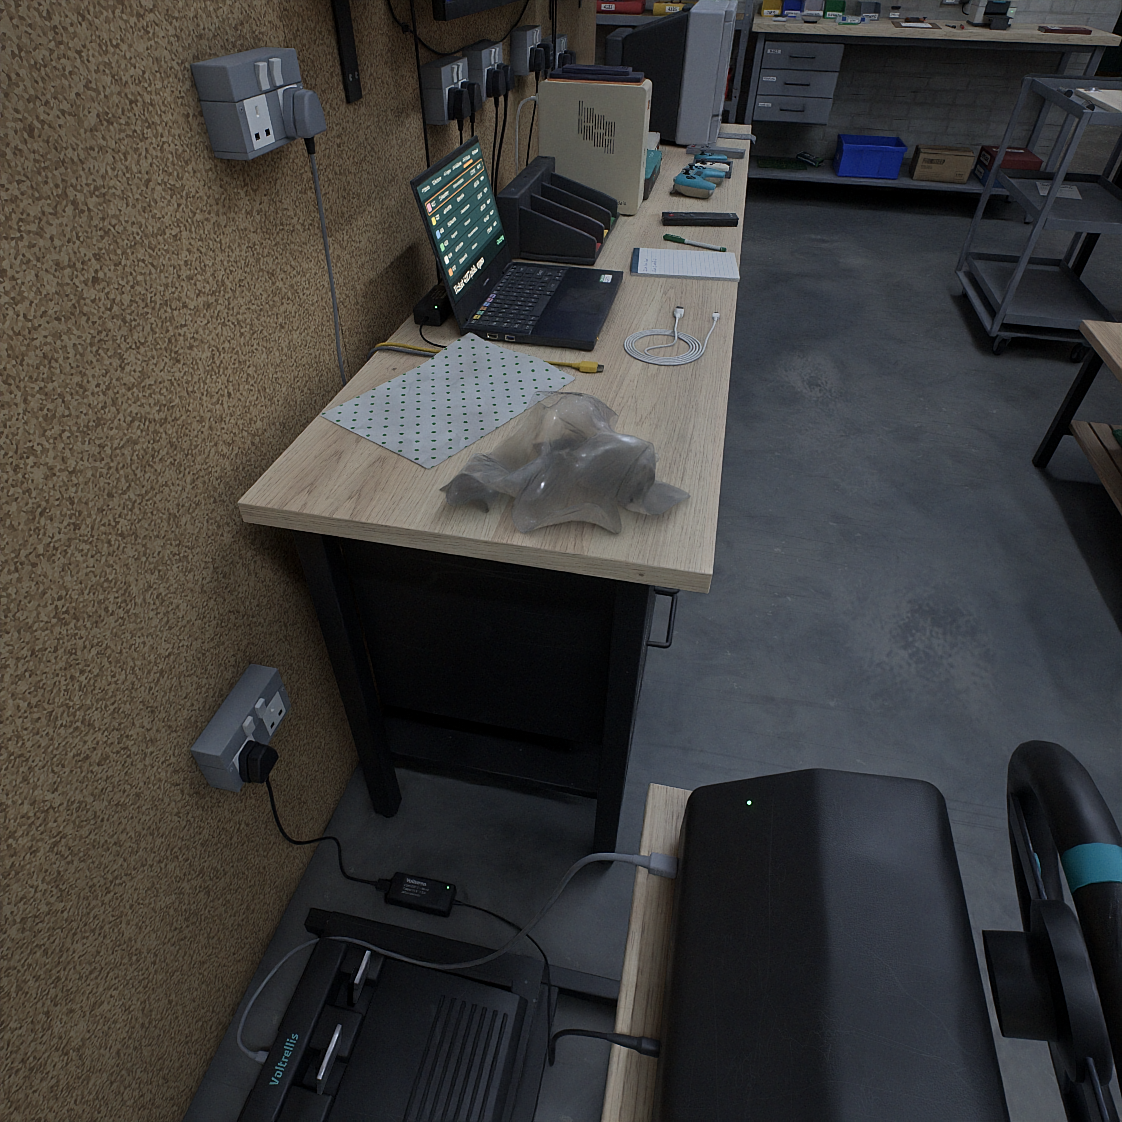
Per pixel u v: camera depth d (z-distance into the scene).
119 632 0.761
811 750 1.500
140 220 0.705
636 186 1.671
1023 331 2.823
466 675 1.102
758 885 0.467
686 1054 0.417
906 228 4.150
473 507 0.850
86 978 0.790
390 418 0.998
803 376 2.756
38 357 0.620
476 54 1.425
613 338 1.205
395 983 1.084
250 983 1.156
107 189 0.663
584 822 1.372
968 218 4.313
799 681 1.637
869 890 0.438
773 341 2.986
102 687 0.749
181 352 0.788
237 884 1.071
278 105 0.822
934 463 2.317
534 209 1.501
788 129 4.622
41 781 0.690
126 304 0.704
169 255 0.750
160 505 0.792
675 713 1.565
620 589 0.859
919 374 2.782
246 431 0.925
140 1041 0.900
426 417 1.001
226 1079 1.060
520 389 1.065
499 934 1.218
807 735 1.527
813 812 0.482
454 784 1.429
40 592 0.657
